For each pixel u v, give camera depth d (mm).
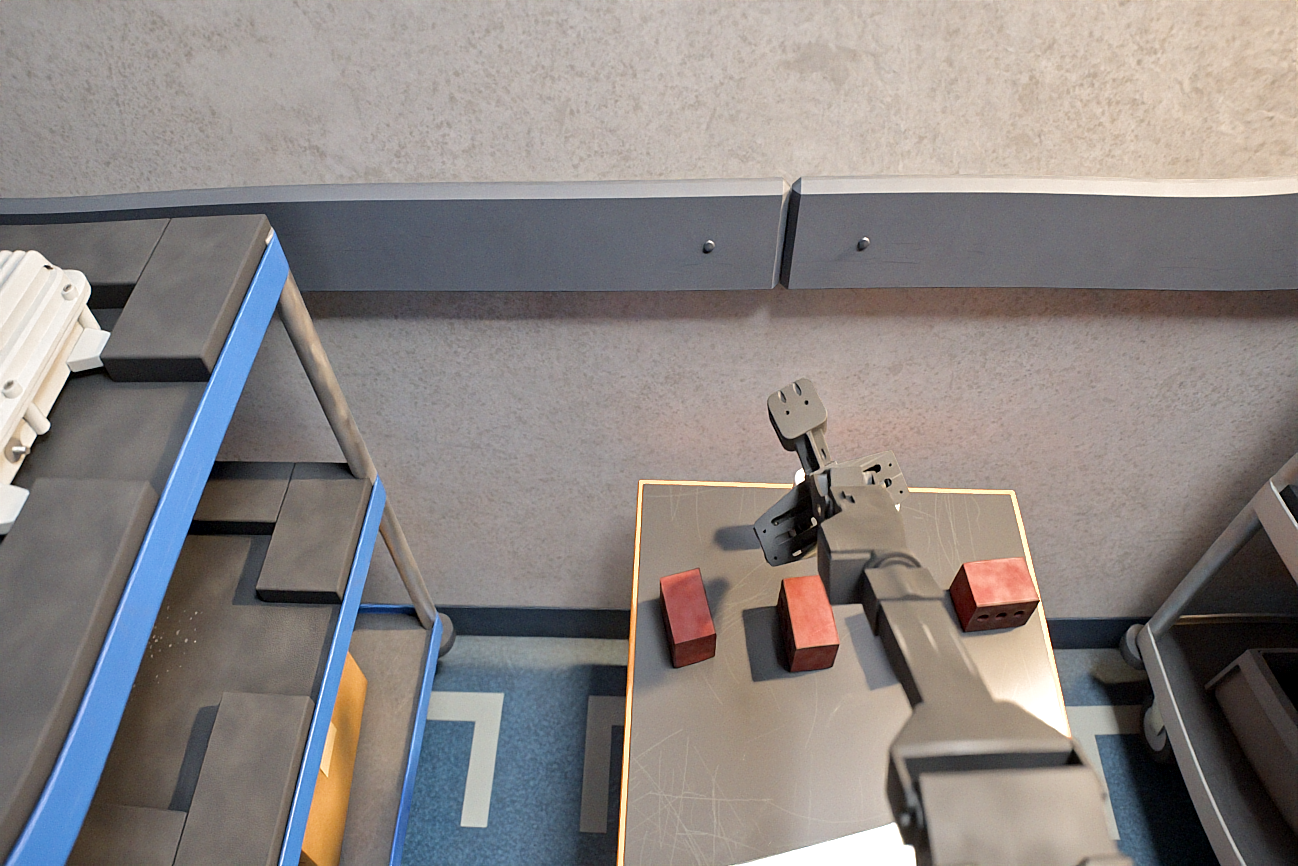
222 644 915
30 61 722
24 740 472
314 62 715
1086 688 1364
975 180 746
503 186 779
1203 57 663
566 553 1274
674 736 853
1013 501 996
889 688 870
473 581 1351
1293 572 914
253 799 785
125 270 718
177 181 810
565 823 1293
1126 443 1017
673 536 991
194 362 655
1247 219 746
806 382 743
